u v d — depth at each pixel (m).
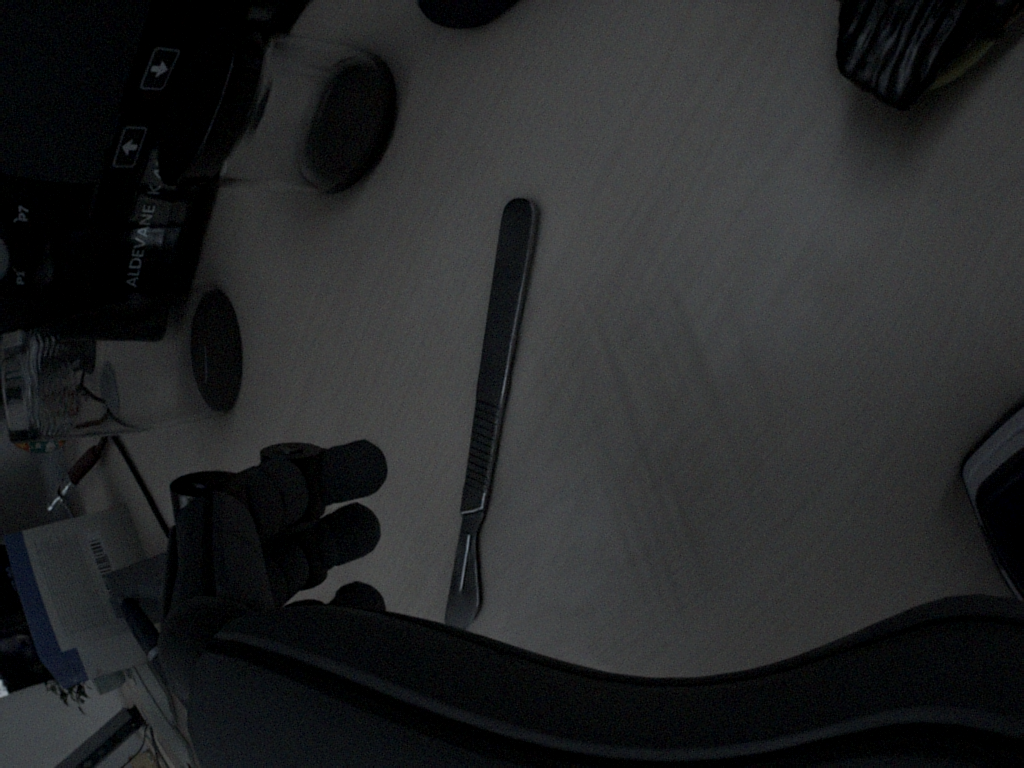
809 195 0.113
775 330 0.125
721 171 0.125
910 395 0.106
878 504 0.113
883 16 0.064
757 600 0.135
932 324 0.099
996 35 0.058
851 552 0.118
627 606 0.158
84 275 0.220
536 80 0.149
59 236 0.193
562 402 0.161
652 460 0.148
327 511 0.233
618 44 0.132
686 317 0.137
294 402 0.235
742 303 0.128
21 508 0.698
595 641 0.166
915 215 0.096
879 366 0.110
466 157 0.167
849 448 0.117
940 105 0.084
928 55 0.063
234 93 0.126
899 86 0.067
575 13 0.137
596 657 0.167
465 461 0.184
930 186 0.091
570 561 0.167
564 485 0.165
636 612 0.157
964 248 0.089
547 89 0.147
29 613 0.293
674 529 0.147
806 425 0.123
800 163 0.113
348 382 0.212
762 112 0.115
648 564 0.153
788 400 0.125
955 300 0.093
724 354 0.133
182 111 0.141
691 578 0.146
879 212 0.103
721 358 0.133
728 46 0.115
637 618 0.157
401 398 0.197
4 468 0.627
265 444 0.255
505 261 0.161
